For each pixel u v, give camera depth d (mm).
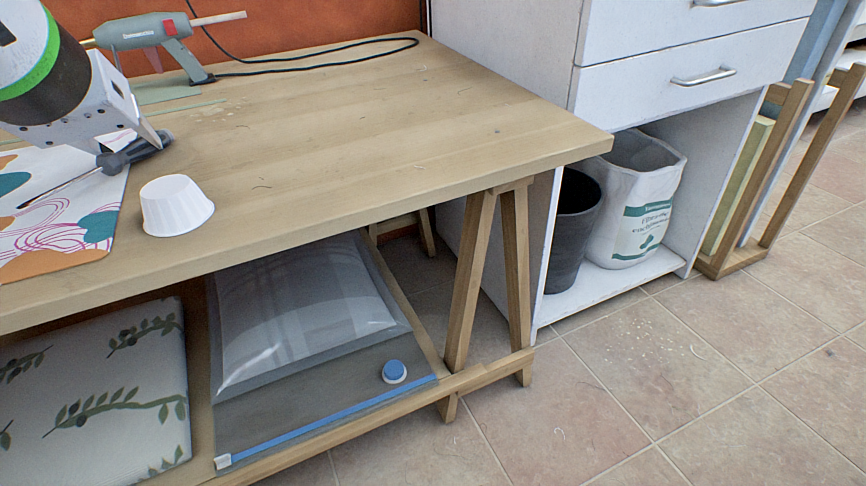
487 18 861
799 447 890
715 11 728
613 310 1191
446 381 848
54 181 572
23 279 429
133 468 710
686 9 699
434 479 876
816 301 1181
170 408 779
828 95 1657
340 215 488
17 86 353
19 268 438
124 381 804
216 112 734
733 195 1158
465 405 998
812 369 1024
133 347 866
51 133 458
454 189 534
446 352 880
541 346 1112
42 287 418
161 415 765
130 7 868
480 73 820
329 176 554
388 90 775
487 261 1189
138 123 498
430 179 537
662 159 1175
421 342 923
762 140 1060
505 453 909
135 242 466
